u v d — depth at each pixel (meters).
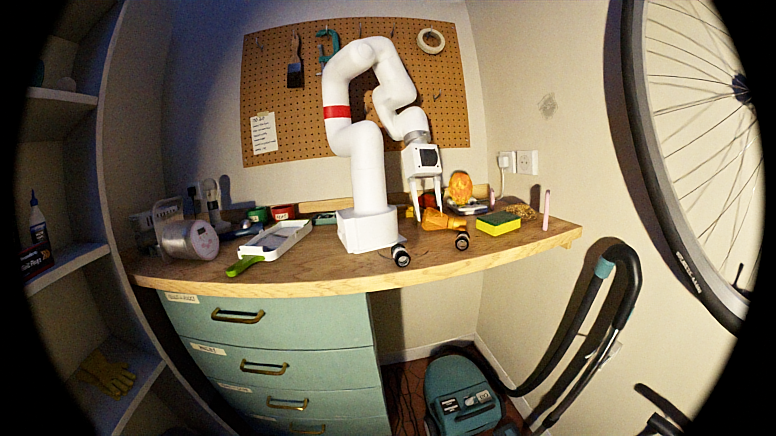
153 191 0.601
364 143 0.448
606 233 0.350
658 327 0.152
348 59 0.419
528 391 0.500
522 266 0.692
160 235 0.342
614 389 0.199
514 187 0.725
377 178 0.470
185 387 0.284
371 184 0.466
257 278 0.342
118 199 0.393
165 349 0.451
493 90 0.755
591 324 0.355
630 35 0.150
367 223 0.449
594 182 0.384
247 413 0.411
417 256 0.413
